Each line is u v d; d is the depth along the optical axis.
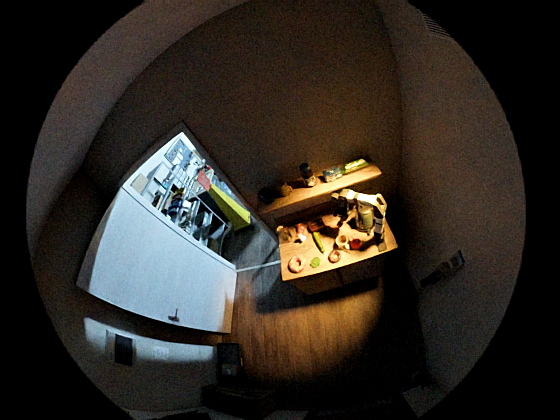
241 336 1.976
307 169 1.082
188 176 2.998
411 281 1.489
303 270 1.337
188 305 1.610
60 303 0.406
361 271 1.535
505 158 0.176
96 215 1.050
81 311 0.595
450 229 0.714
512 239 0.180
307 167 1.074
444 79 0.336
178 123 0.868
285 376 1.453
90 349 0.468
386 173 1.285
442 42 0.173
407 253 1.542
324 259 1.318
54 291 0.388
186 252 1.826
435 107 0.513
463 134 0.401
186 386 1.116
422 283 0.851
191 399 1.029
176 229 1.811
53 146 0.227
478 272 0.433
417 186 1.042
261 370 1.587
